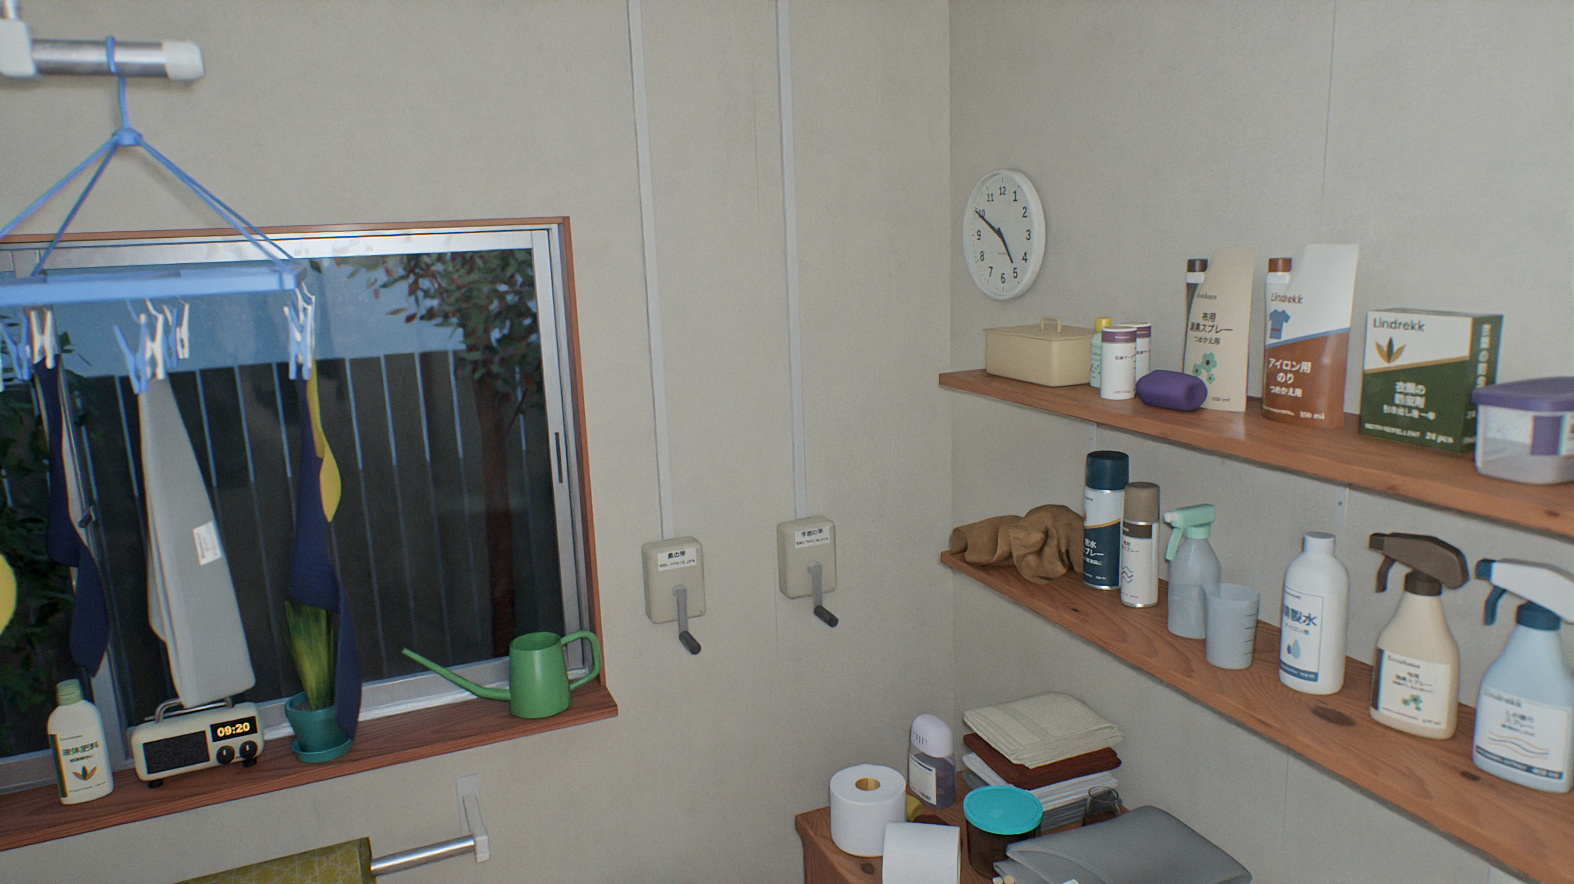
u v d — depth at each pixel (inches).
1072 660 76.11
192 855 70.74
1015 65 74.42
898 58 80.44
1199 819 65.84
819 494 84.26
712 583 81.99
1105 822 64.53
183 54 39.27
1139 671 69.46
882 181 81.68
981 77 78.38
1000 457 81.71
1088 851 62.26
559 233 74.45
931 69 81.65
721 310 78.44
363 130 67.18
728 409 80.01
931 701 92.01
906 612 89.41
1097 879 60.38
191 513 40.60
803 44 77.36
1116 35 64.77
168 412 40.21
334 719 69.87
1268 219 55.81
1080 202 69.60
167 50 39.10
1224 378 53.85
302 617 70.40
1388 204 49.43
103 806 65.66
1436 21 46.41
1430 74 46.91
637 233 75.03
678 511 79.87
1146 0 62.15
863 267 82.32
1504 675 41.62
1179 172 61.24
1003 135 76.65
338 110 66.44
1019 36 73.63
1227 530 60.93
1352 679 51.50
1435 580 44.80
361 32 66.20
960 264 83.88
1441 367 43.45
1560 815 39.76
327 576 38.95
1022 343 65.39
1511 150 44.10
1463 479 39.38
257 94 64.61
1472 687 48.33
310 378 48.14
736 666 84.04
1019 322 77.40
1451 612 48.84
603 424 76.46
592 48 71.69
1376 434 46.57
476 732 73.15
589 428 76.12
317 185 66.71
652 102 73.86
